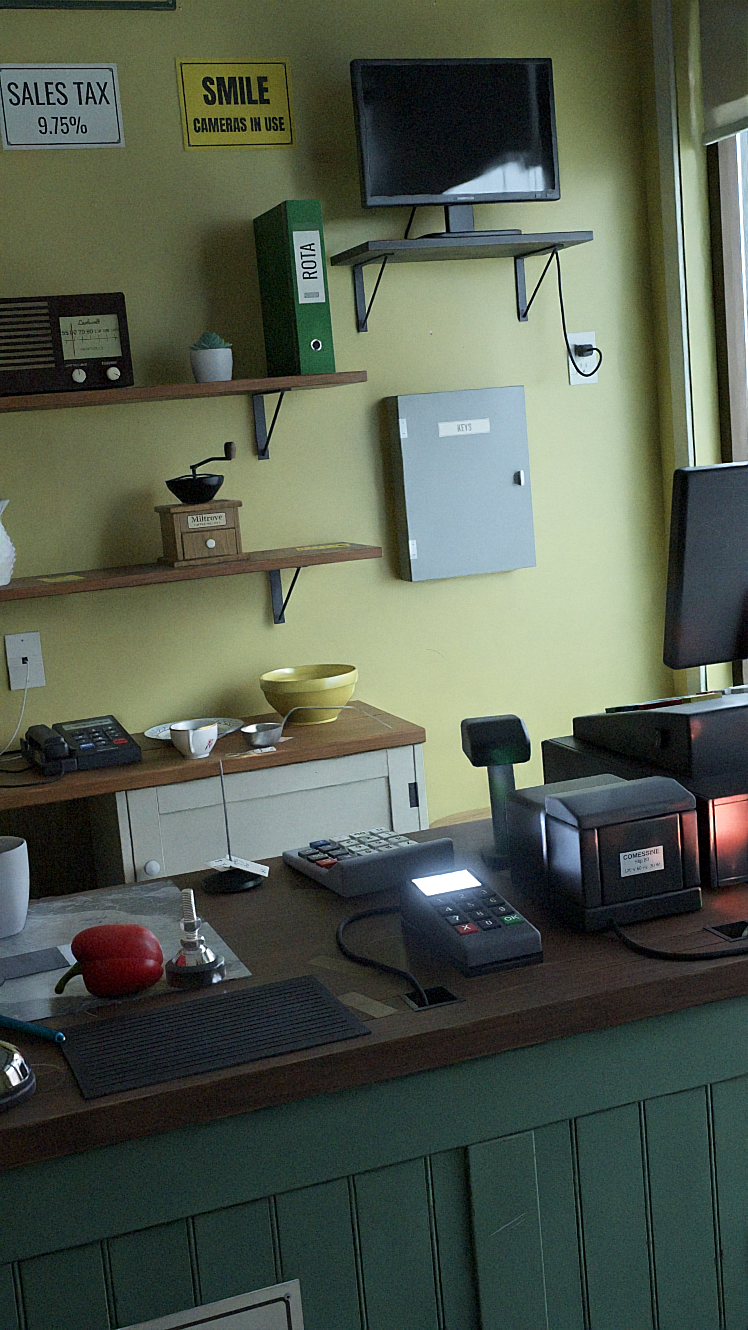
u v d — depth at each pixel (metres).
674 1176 1.504
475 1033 1.388
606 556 3.534
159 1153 1.313
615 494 3.523
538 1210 1.450
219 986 1.530
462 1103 1.408
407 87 3.072
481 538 3.347
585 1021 1.426
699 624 1.786
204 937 1.678
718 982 1.471
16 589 2.833
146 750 3.004
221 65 3.103
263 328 3.174
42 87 2.991
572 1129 1.458
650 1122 1.487
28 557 3.088
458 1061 1.386
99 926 1.506
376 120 3.059
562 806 1.589
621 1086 1.464
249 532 3.238
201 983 1.525
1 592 2.824
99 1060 1.365
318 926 1.688
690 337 3.373
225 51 3.105
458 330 3.346
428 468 3.286
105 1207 1.302
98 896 1.866
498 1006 1.416
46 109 2.998
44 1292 1.299
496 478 3.342
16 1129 1.254
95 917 1.784
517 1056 1.422
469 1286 1.439
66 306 2.856
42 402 2.809
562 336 3.432
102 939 1.493
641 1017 1.446
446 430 3.289
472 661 3.449
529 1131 1.437
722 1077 1.503
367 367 3.285
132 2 3.015
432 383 3.339
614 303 3.466
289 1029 1.395
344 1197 1.384
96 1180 1.297
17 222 3.007
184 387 2.895
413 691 3.409
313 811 2.946
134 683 3.192
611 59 3.394
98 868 3.145
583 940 1.572
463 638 3.435
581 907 1.584
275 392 3.052
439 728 3.441
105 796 2.921
